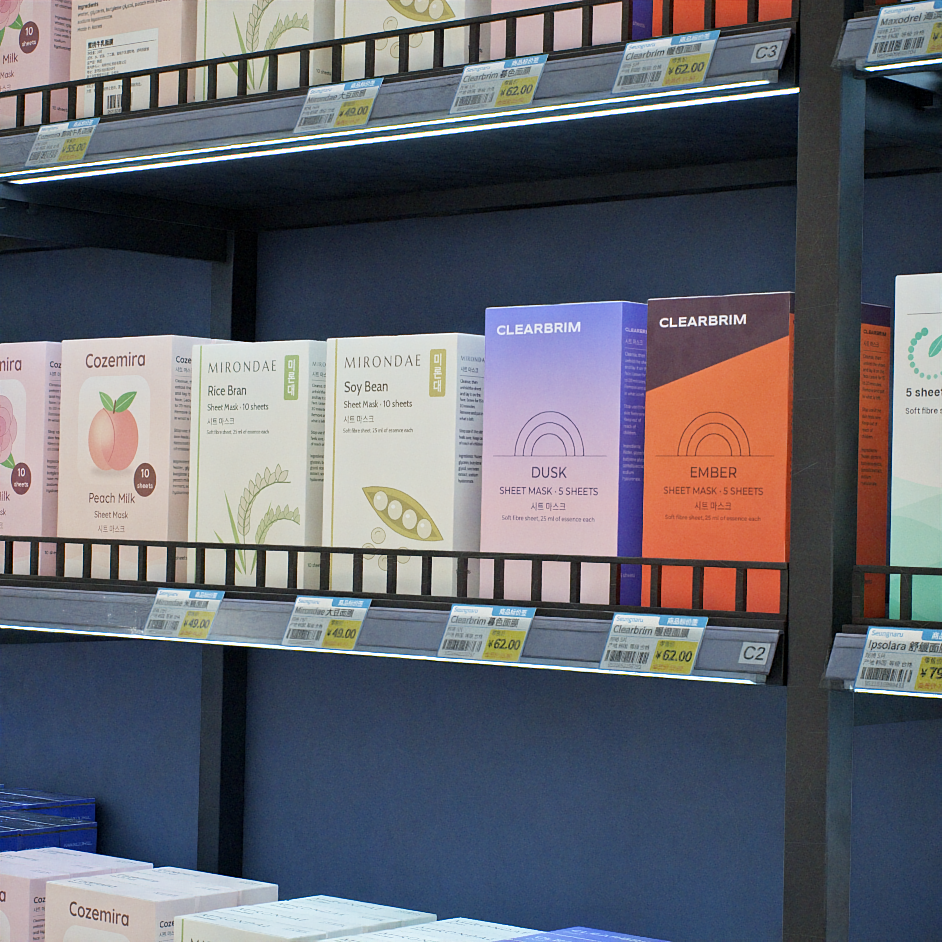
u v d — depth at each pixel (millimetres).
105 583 1819
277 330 2264
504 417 1593
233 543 1729
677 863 1943
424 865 2122
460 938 1716
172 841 2338
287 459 1725
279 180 2053
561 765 2025
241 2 1767
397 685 2150
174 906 1813
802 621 1398
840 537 1392
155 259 2379
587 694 2009
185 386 1818
